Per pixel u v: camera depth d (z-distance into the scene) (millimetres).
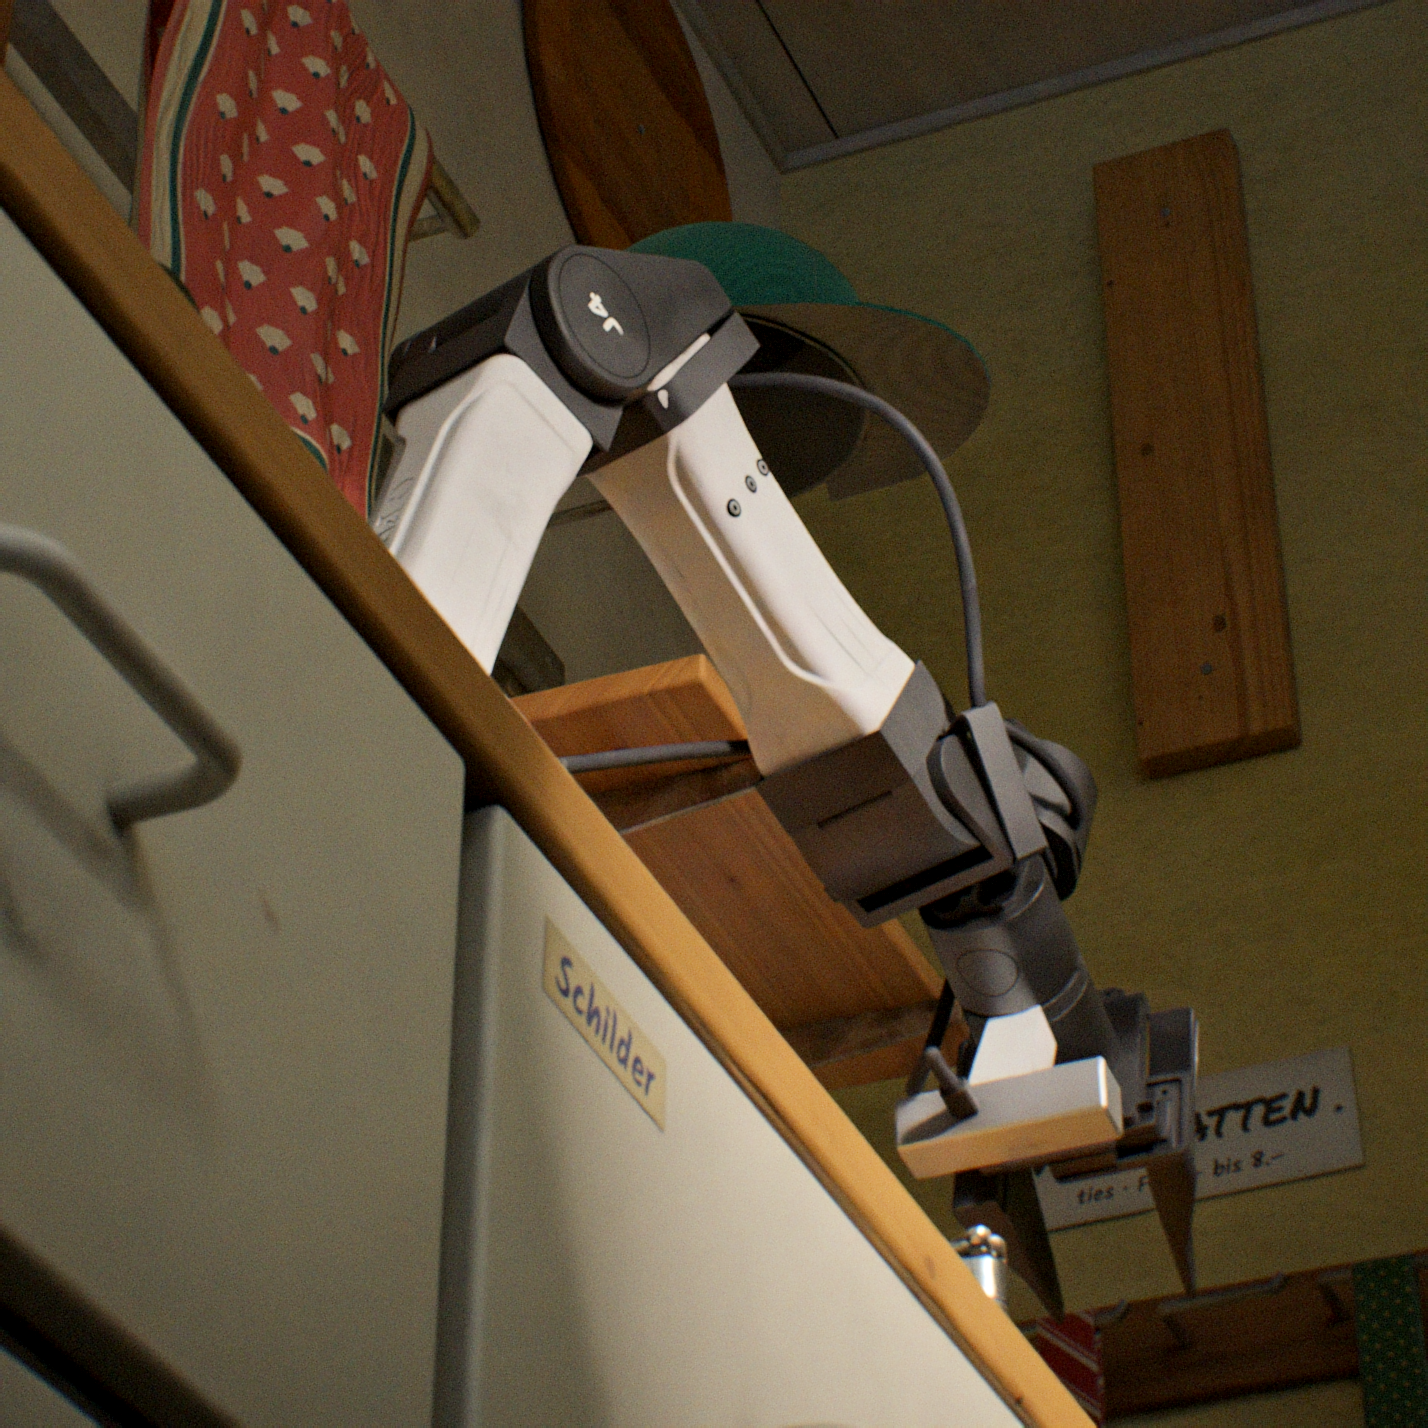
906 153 3190
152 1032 886
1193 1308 2418
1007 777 1648
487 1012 1067
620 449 1618
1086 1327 2431
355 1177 963
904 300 3097
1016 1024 1666
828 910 1971
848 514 2992
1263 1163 2528
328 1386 923
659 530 1626
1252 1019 2596
